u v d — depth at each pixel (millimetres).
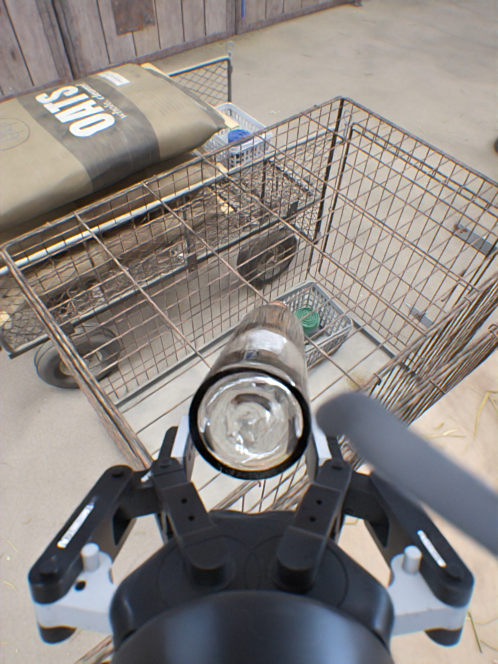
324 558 139
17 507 1248
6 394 1449
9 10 2126
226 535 148
